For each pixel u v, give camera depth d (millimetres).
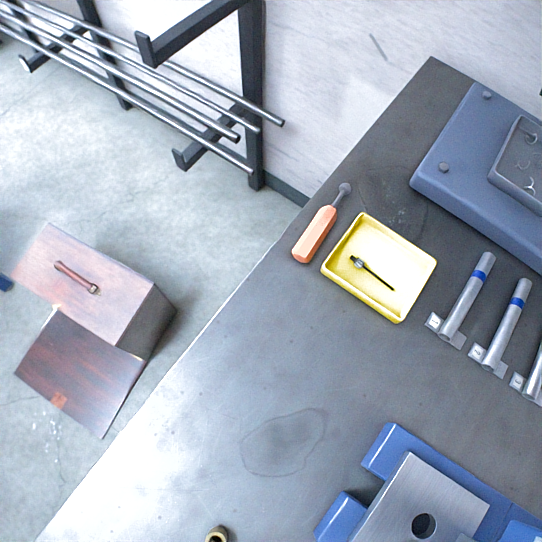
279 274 475
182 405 414
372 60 762
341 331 450
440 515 329
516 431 405
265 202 1504
